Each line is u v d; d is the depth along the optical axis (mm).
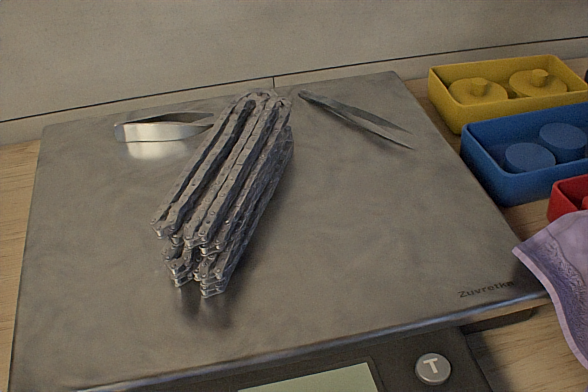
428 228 388
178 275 340
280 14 540
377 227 390
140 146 471
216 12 526
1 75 511
